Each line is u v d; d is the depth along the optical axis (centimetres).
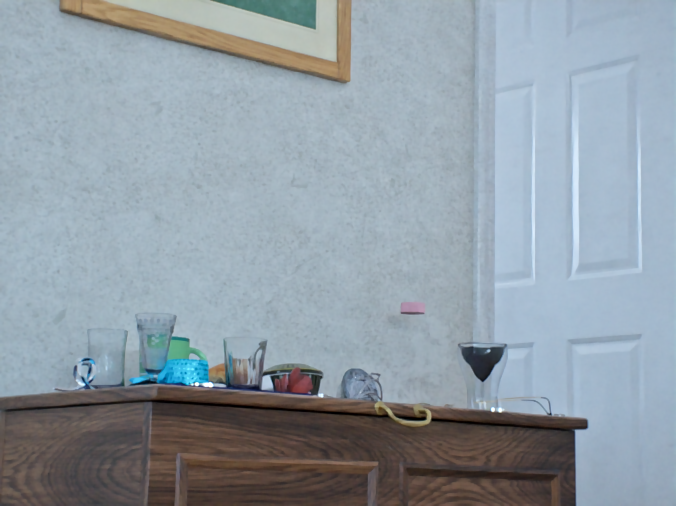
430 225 338.5
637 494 418.3
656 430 415.8
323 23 321.4
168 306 289.0
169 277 289.9
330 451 249.9
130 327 282.9
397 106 335.5
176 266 291.3
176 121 294.9
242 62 307.5
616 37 442.0
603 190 438.5
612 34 443.1
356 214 323.9
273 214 308.6
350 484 252.0
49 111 276.3
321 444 248.7
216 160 300.4
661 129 426.6
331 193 319.8
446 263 340.6
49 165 275.1
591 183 441.9
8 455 256.6
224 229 299.9
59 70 278.7
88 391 238.7
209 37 299.7
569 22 455.8
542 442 284.6
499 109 471.3
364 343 321.5
